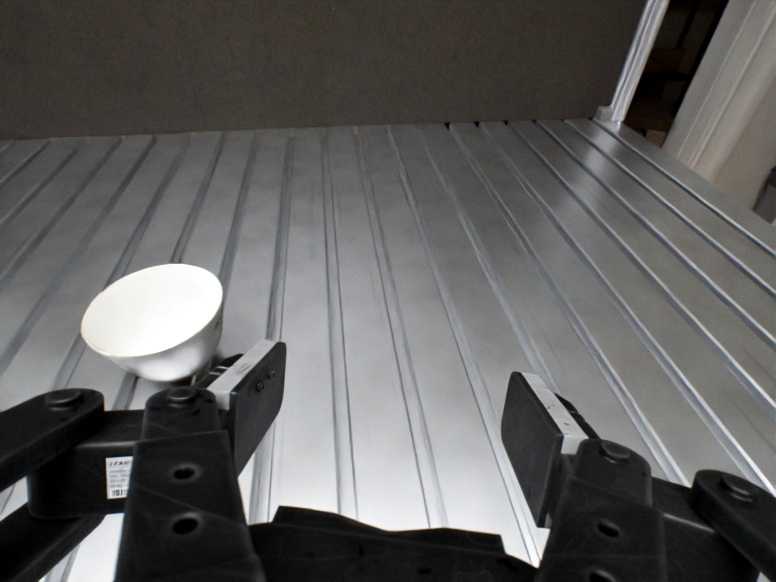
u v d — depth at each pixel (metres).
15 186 0.473
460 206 0.458
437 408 0.268
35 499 0.071
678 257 0.399
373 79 0.579
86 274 0.361
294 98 0.582
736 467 0.241
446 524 0.218
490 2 0.536
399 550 0.052
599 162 0.539
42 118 0.555
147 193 0.465
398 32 0.545
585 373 0.290
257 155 0.540
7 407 0.264
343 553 0.050
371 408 0.267
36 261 0.373
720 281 0.365
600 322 0.327
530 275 0.368
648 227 0.434
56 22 0.490
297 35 0.532
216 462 0.055
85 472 0.071
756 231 0.425
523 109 0.636
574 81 0.618
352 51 0.552
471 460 0.243
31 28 0.490
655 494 0.075
